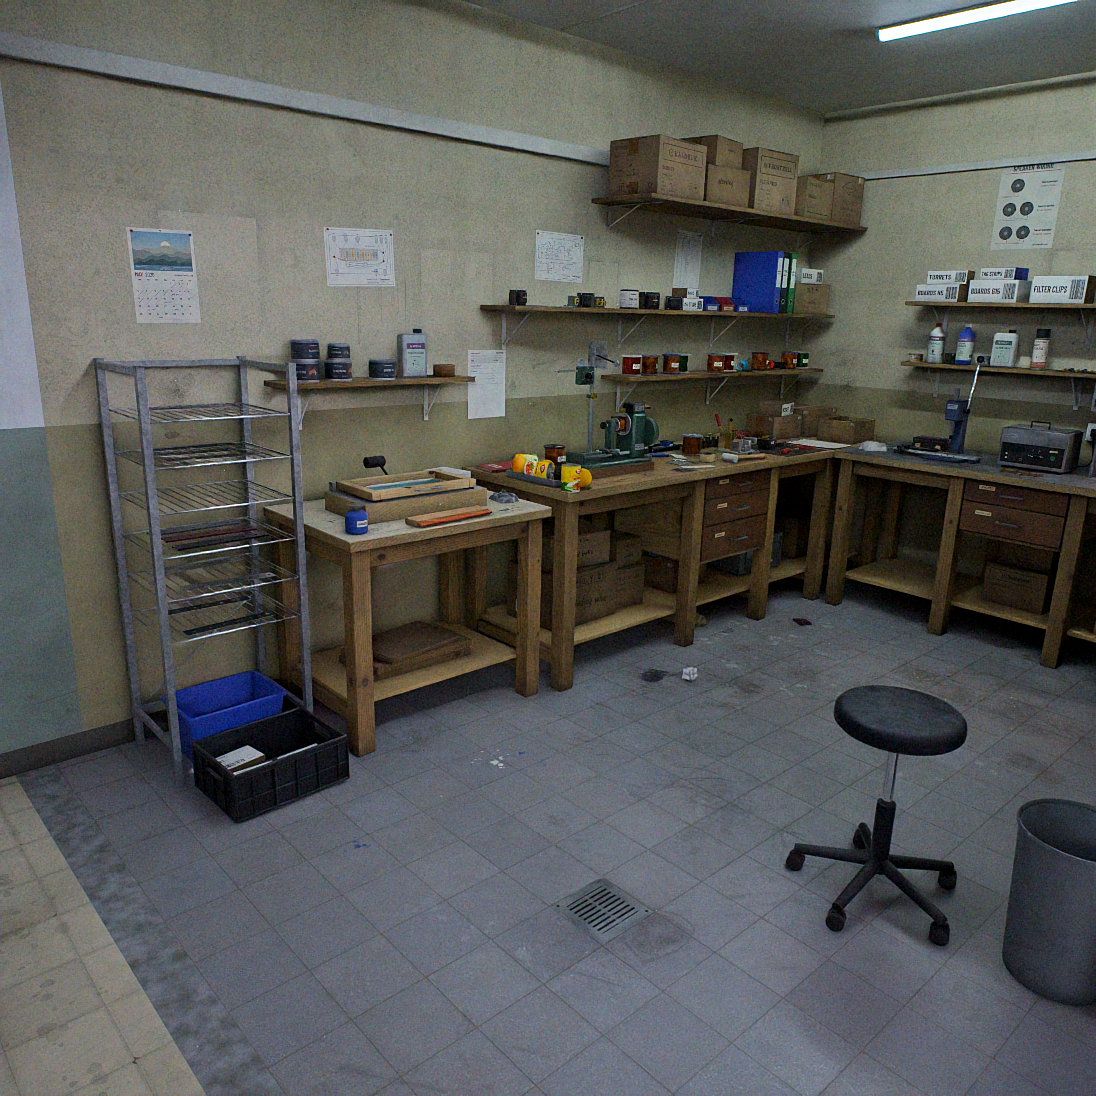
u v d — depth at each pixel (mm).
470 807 2814
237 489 3235
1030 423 4589
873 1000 2065
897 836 2721
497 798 2870
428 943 2209
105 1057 1853
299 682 3410
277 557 3340
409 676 3377
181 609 3068
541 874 2491
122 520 2985
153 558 2677
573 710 3514
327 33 3097
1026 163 4386
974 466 4297
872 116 4943
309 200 3183
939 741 2162
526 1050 1899
